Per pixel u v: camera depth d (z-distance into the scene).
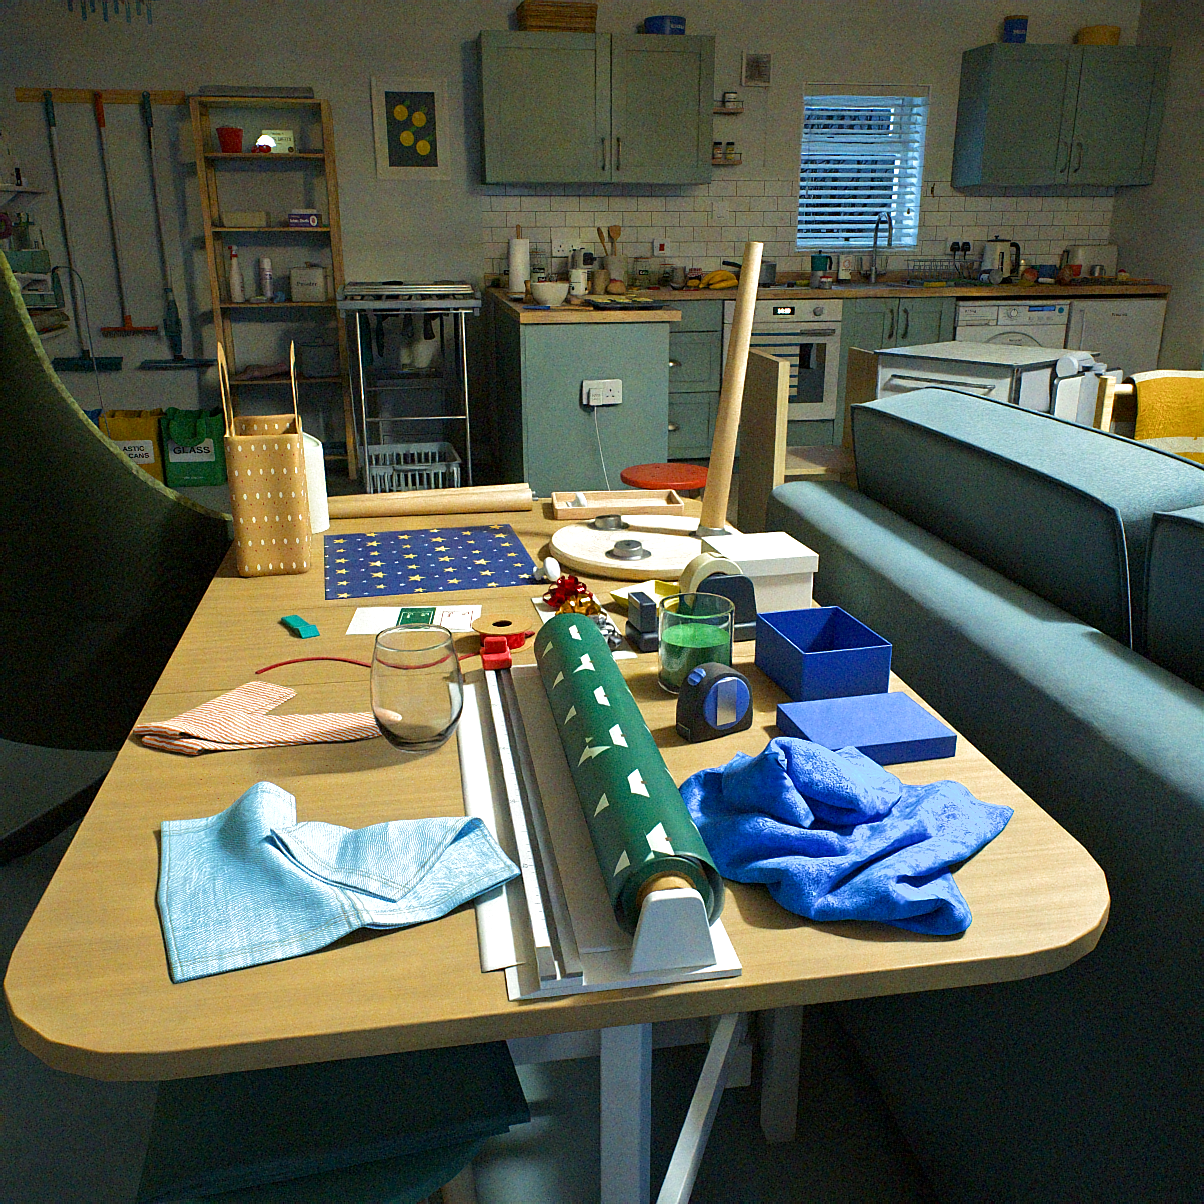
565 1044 1.567
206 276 5.537
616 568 1.556
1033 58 5.555
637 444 4.305
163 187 5.382
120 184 5.347
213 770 1.023
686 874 0.746
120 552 1.859
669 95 5.331
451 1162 0.965
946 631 1.276
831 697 1.156
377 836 0.876
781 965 0.753
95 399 5.630
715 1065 1.368
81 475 1.798
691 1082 1.672
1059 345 5.746
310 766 1.030
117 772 1.019
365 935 0.786
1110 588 1.236
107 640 1.927
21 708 1.988
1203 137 5.482
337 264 5.313
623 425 4.272
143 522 1.844
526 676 1.217
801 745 0.880
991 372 2.899
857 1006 1.606
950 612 1.287
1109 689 1.044
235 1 5.191
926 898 0.782
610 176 5.394
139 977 0.743
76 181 5.313
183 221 5.443
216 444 5.447
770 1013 1.511
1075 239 6.225
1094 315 5.710
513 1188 1.490
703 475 3.595
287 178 5.460
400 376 5.541
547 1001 0.719
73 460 1.786
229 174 5.412
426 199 5.596
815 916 0.795
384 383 5.536
